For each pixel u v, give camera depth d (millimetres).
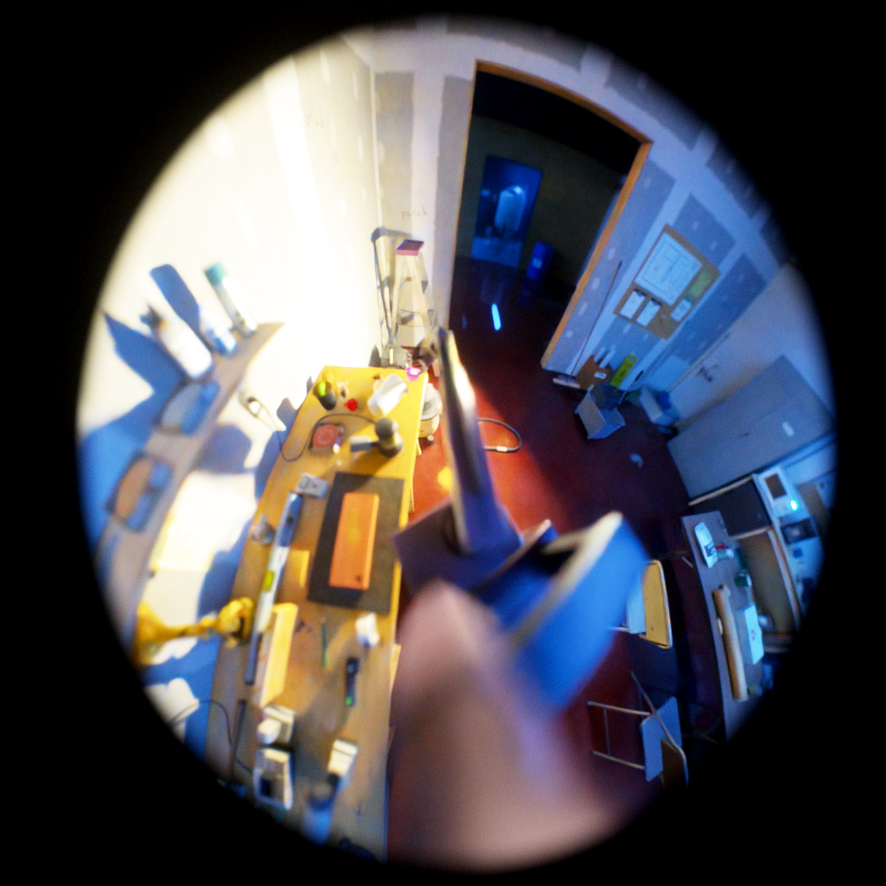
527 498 1743
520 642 220
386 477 777
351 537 624
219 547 453
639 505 1866
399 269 1433
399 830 483
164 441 257
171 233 201
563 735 860
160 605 238
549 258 4587
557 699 183
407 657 107
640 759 702
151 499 194
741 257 1025
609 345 2330
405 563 463
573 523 1677
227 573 472
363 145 822
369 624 485
